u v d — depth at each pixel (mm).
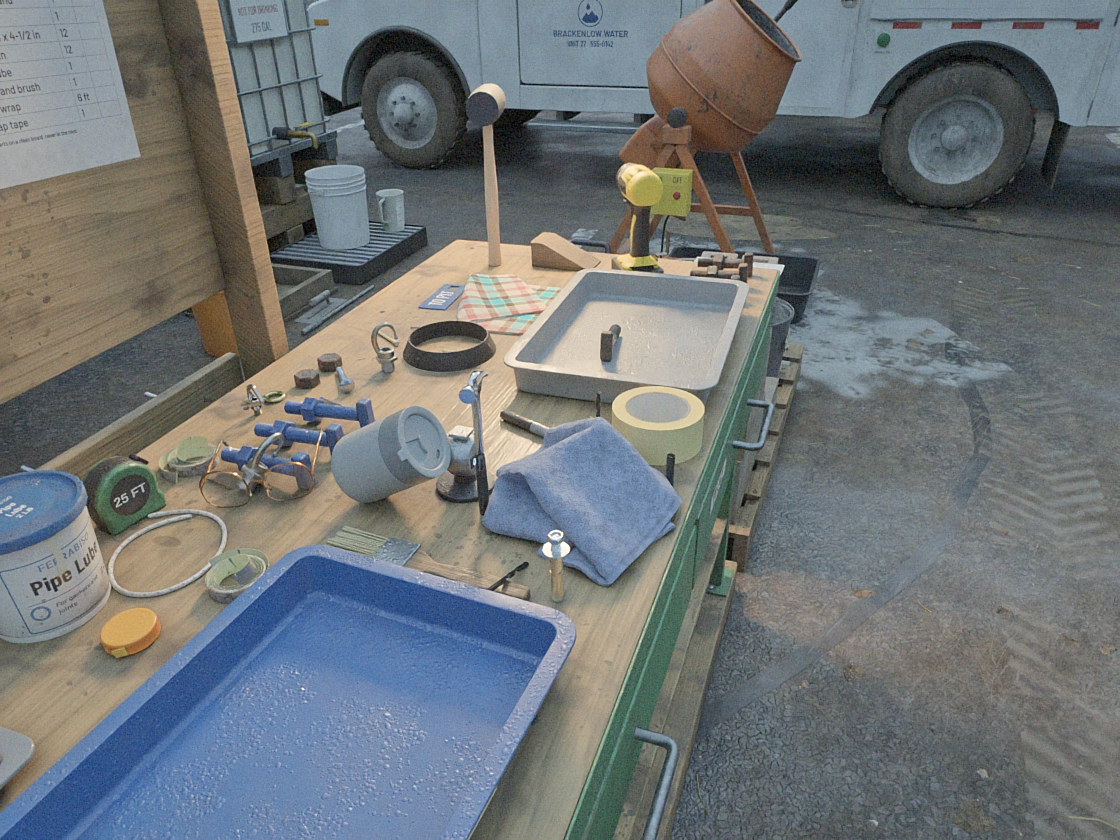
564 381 1138
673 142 3067
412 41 6000
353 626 767
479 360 1258
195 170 1161
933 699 1761
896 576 2103
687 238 4581
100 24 984
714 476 1067
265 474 927
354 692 698
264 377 1238
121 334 1086
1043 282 3870
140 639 747
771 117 3263
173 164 1122
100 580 797
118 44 1012
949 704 1748
